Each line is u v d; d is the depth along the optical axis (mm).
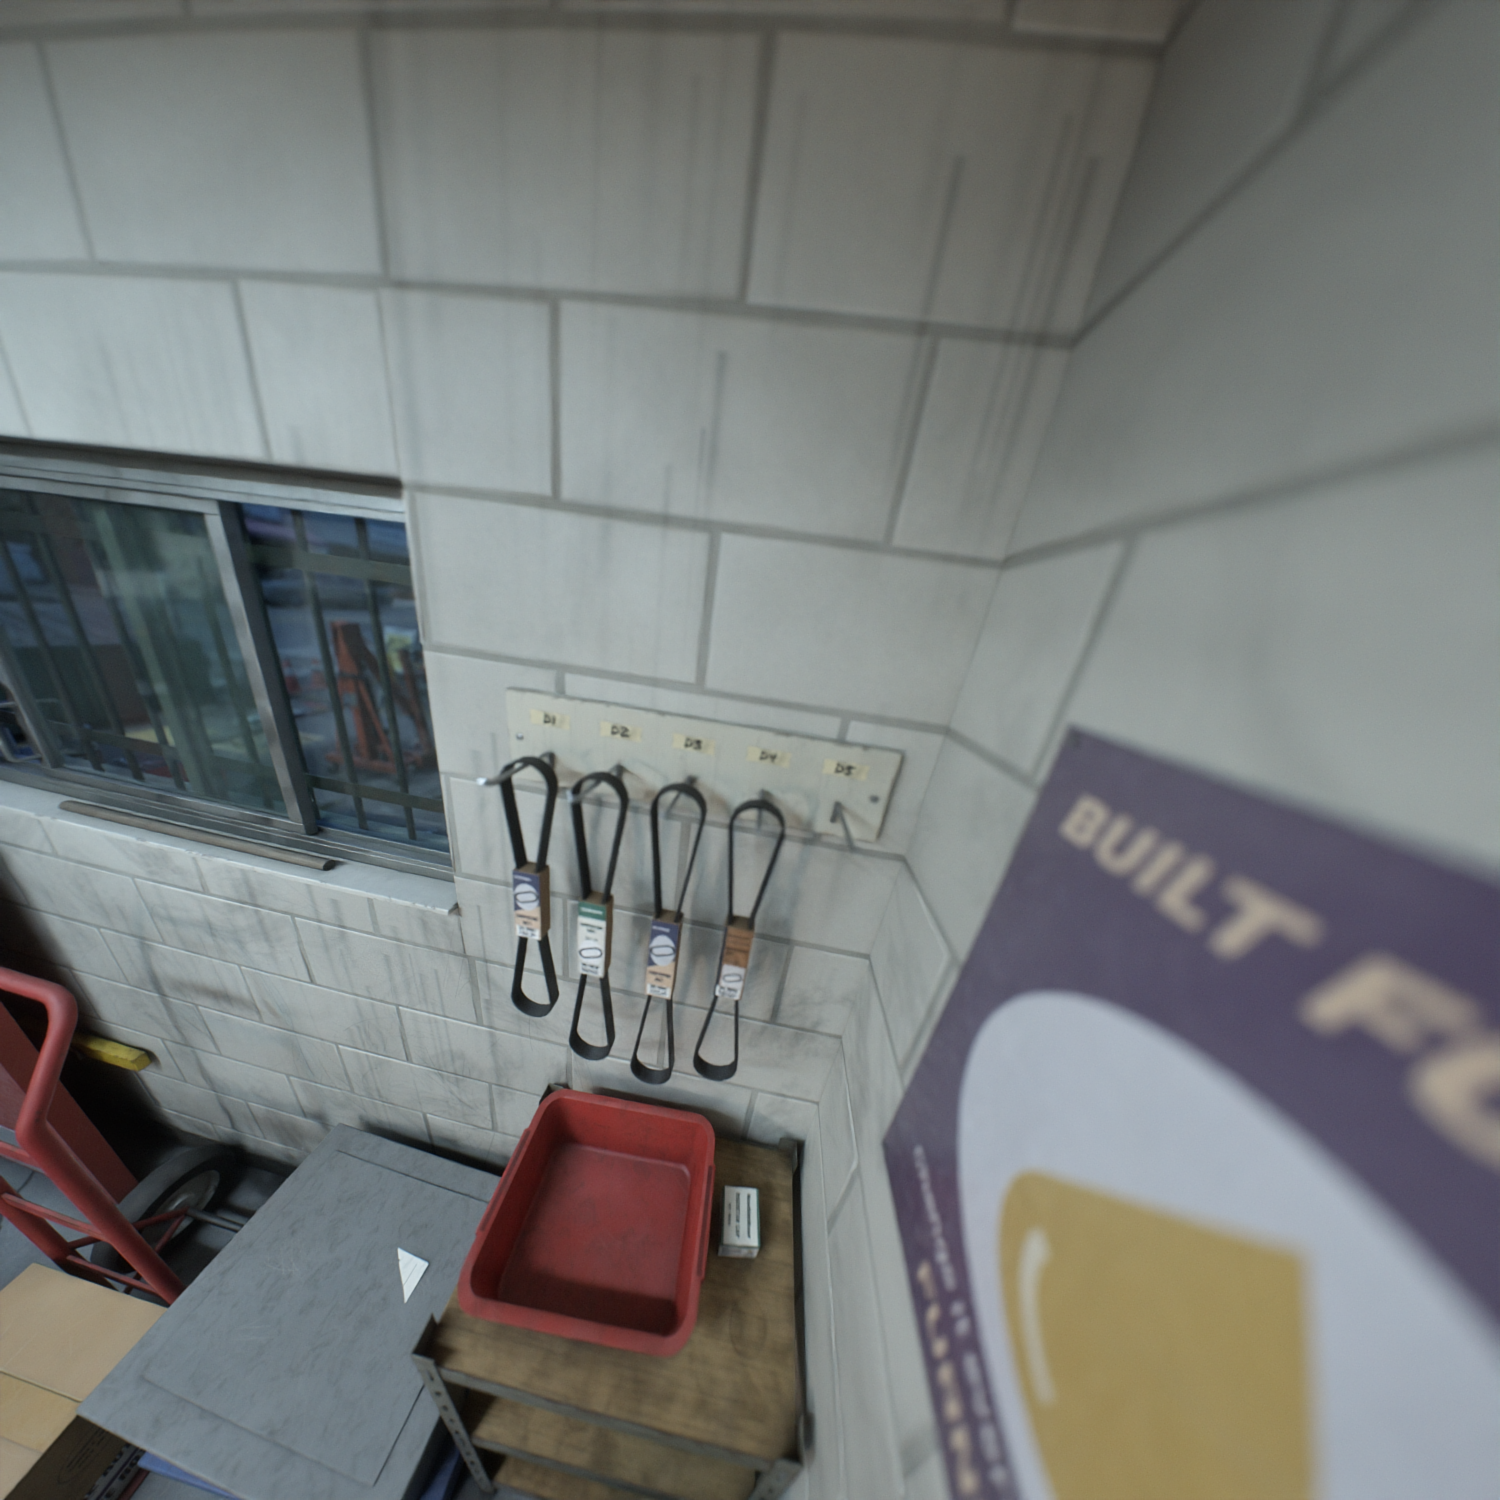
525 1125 878
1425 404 135
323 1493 526
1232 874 169
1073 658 290
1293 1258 129
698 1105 774
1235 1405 134
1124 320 288
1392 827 129
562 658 504
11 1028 822
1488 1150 98
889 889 560
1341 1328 115
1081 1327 193
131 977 888
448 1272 737
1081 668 282
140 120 372
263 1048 913
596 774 464
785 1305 586
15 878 821
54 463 546
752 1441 476
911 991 449
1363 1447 106
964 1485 241
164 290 420
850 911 580
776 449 404
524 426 423
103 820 723
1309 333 173
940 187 327
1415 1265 105
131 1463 700
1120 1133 194
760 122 328
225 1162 1064
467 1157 960
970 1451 242
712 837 566
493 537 465
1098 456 295
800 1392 552
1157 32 284
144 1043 987
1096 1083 212
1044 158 313
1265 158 203
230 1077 985
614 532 448
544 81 333
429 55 336
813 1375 518
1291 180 187
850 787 494
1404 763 128
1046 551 343
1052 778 285
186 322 428
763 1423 489
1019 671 352
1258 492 187
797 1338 606
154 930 815
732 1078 734
